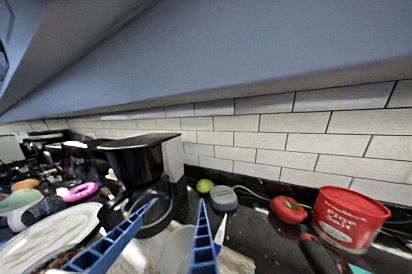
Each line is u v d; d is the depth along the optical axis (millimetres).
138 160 226
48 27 60
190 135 465
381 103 223
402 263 211
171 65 54
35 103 191
